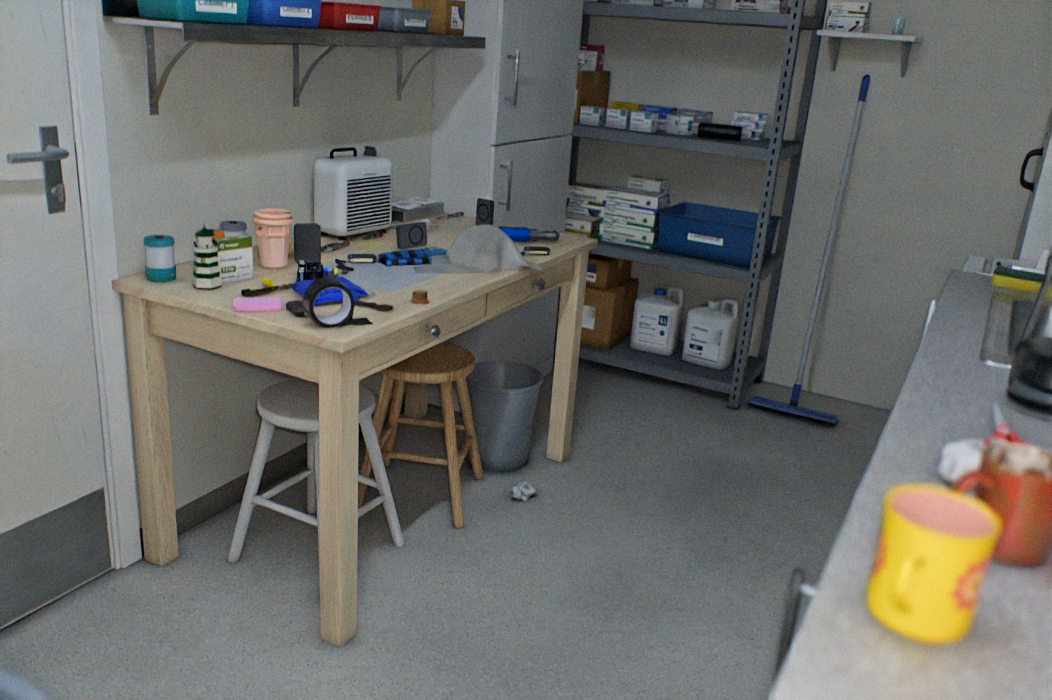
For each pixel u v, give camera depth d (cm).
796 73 352.9
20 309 192.3
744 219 371.8
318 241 234.4
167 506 230.6
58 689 189.8
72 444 211.1
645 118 350.9
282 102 246.6
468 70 299.1
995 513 86.5
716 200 381.1
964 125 330.5
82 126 194.4
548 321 370.6
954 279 197.7
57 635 205.7
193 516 250.9
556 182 348.9
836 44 337.7
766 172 328.9
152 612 215.7
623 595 235.5
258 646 206.9
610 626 222.8
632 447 320.0
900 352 362.2
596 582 240.2
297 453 285.3
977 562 72.3
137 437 223.4
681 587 240.7
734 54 362.0
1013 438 113.8
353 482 198.2
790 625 102.9
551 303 369.3
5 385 193.0
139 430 222.2
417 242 259.2
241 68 231.3
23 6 178.8
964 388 133.0
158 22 186.5
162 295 202.2
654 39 375.5
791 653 72.3
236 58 229.1
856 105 345.8
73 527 216.3
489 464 294.1
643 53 379.3
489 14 290.2
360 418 222.8
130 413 224.1
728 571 249.5
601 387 371.8
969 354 148.4
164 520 230.8
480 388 284.1
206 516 255.4
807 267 370.7
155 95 208.1
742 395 374.2
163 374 220.0
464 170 309.9
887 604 75.7
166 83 212.3
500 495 280.9
